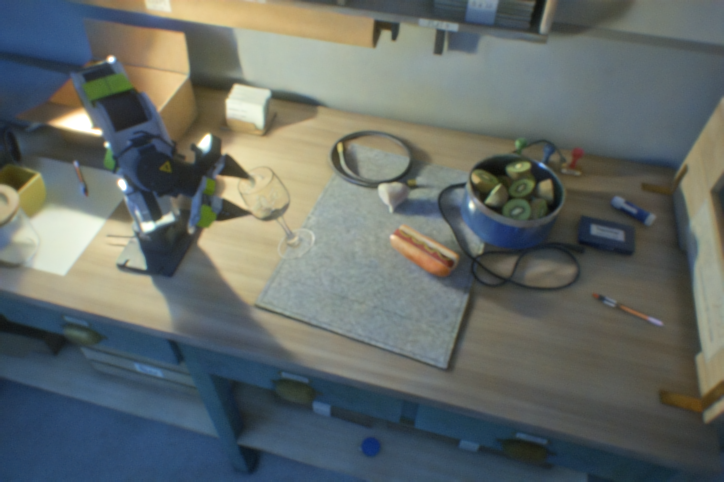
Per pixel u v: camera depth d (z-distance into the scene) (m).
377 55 1.399
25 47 1.694
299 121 1.505
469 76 1.375
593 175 1.379
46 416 1.892
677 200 1.300
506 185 1.253
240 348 1.055
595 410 0.983
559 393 1.003
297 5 1.046
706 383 0.992
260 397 1.649
